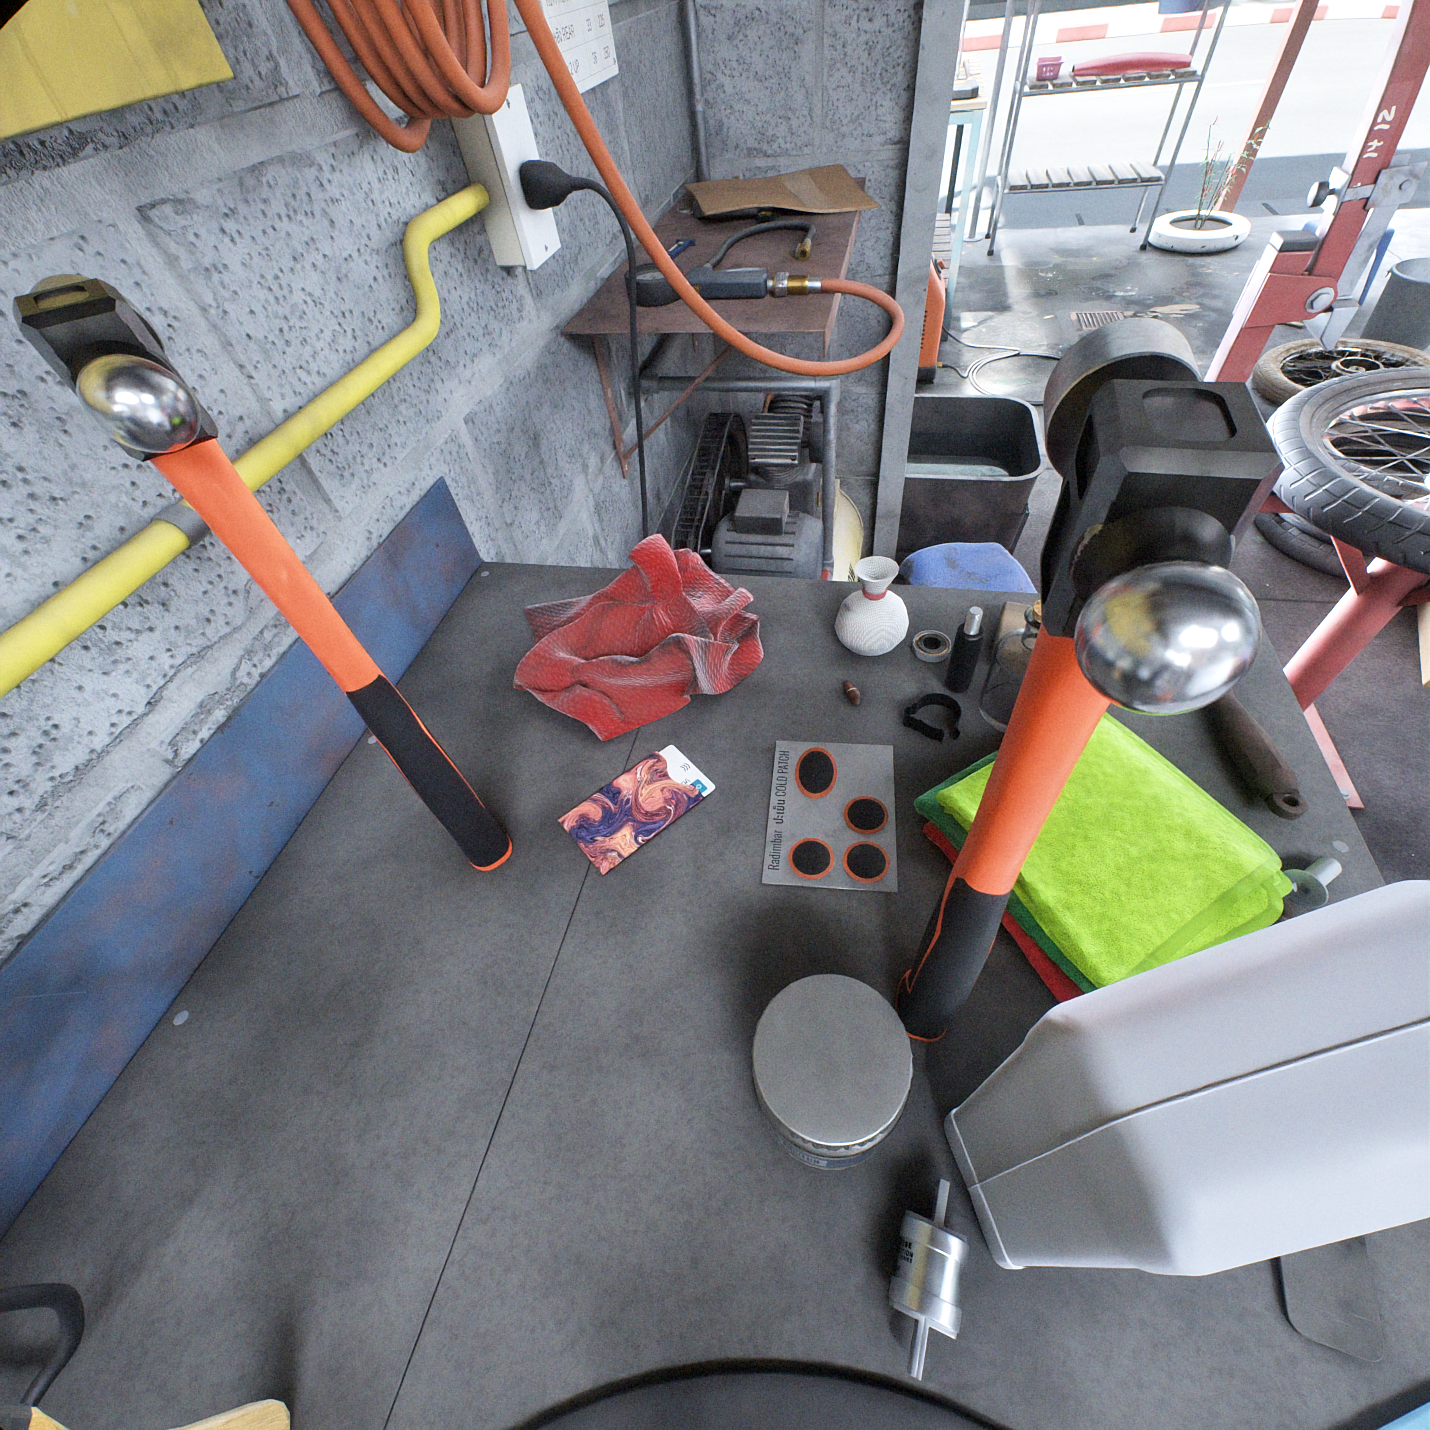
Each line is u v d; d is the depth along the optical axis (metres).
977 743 0.476
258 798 0.440
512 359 0.698
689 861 0.432
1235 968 0.163
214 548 0.400
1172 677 0.096
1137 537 0.109
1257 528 1.955
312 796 0.484
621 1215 0.314
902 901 0.404
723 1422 0.266
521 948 0.402
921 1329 0.267
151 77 0.321
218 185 0.387
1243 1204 0.141
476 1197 0.323
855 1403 0.266
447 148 0.571
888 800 0.450
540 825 0.458
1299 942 0.161
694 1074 0.351
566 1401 0.276
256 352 0.416
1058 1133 0.192
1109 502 0.110
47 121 0.284
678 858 0.434
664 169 1.071
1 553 0.307
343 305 0.477
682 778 0.473
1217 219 3.597
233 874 0.428
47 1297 0.243
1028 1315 0.283
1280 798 0.410
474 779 0.487
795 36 1.078
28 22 0.269
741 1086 0.345
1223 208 3.610
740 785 0.467
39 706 0.325
